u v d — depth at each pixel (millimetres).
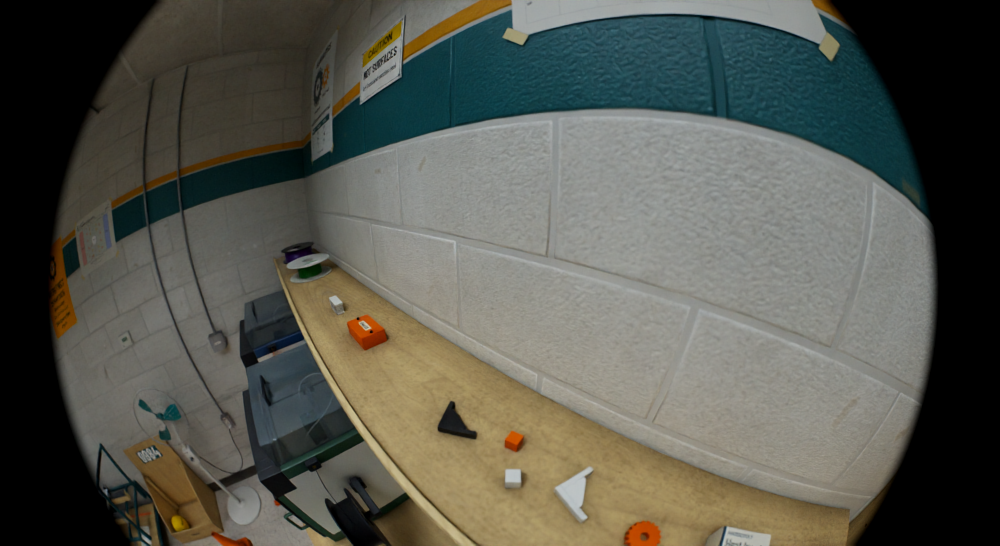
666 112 211
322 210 1139
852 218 88
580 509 252
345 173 814
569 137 297
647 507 243
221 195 956
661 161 235
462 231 484
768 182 160
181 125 583
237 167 980
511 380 502
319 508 499
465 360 558
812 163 113
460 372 523
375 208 704
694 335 262
